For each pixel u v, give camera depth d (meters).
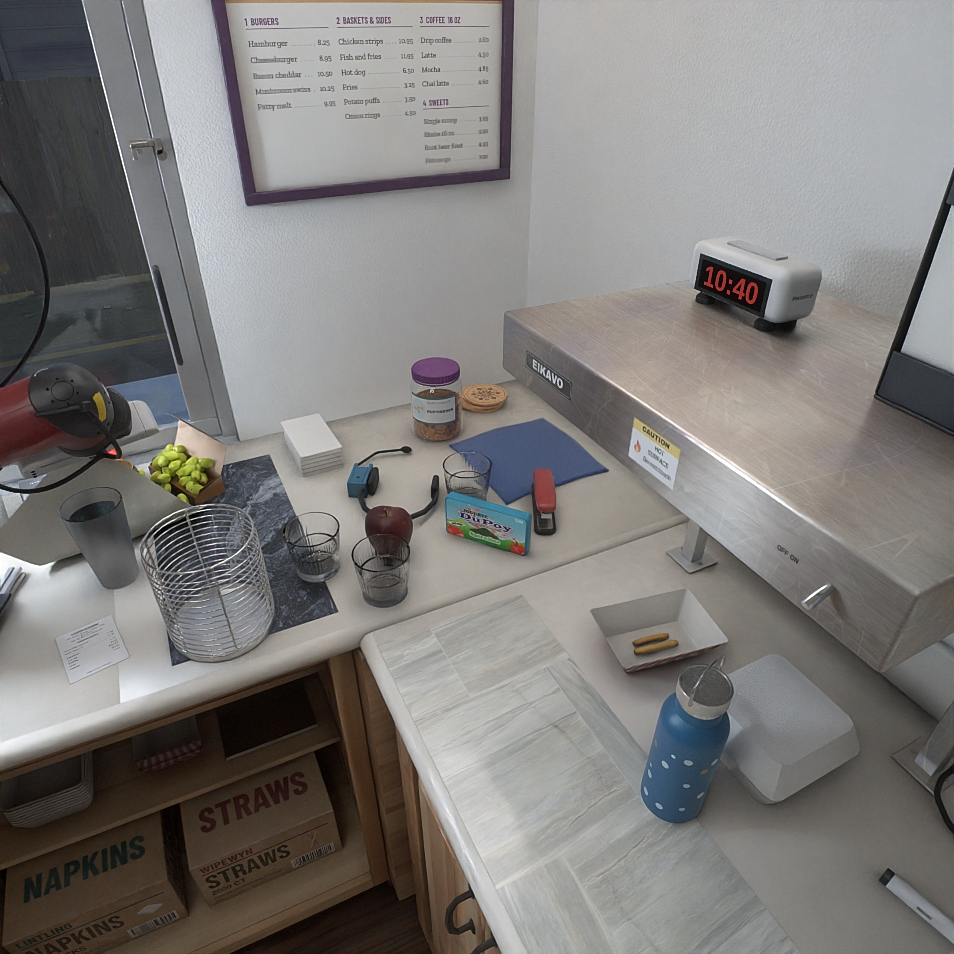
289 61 1.100
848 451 0.488
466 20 1.186
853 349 0.645
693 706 0.629
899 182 0.728
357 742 1.160
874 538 0.404
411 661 0.922
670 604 0.975
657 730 0.687
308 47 1.102
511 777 0.777
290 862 1.424
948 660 0.795
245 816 1.379
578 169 1.252
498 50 1.238
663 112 1.021
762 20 0.825
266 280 1.275
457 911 0.937
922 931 0.630
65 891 1.248
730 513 0.488
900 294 0.761
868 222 0.773
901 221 0.737
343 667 1.046
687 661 0.919
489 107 1.286
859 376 0.595
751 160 0.899
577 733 0.825
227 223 1.192
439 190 1.333
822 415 0.534
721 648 0.938
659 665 0.914
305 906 1.386
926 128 0.686
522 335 0.708
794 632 0.961
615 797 0.755
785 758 0.705
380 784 1.171
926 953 0.614
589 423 0.632
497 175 1.353
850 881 0.673
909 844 0.702
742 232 0.945
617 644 0.946
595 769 0.784
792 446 0.495
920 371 0.516
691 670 0.657
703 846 0.706
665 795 0.704
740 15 0.852
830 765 0.731
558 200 1.338
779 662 0.814
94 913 1.230
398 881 1.381
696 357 0.629
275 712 1.489
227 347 1.308
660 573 1.069
